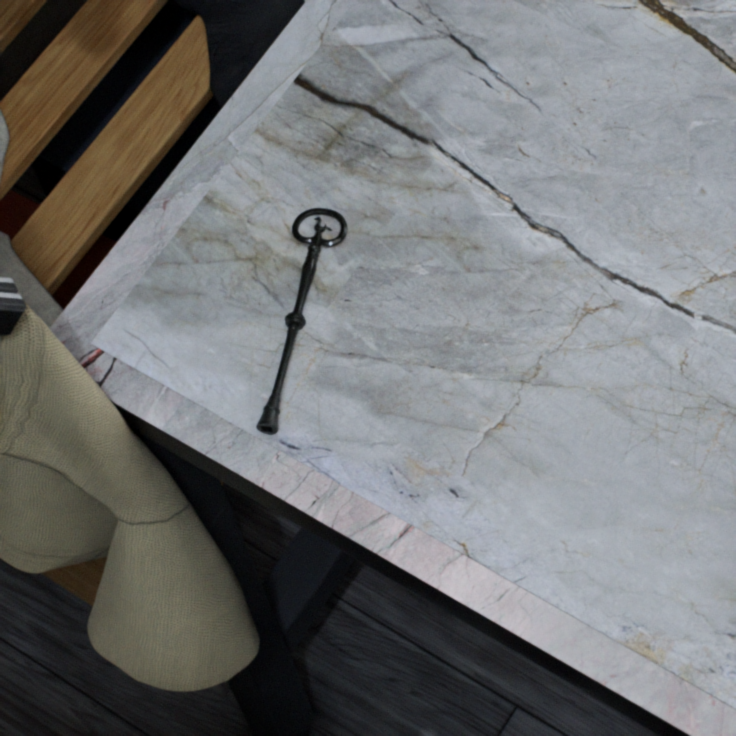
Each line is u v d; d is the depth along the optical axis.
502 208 1.046
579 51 1.090
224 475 1.004
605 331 1.005
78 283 1.611
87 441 0.992
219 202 1.065
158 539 1.099
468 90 1.085
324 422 0.995
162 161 1.661
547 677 1.666
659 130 1.060
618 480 0.964
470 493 0.969
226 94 1.473
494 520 0.961
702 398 0.981
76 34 1.518
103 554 1.197
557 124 1.068
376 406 0.997
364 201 1.056
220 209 1.063
